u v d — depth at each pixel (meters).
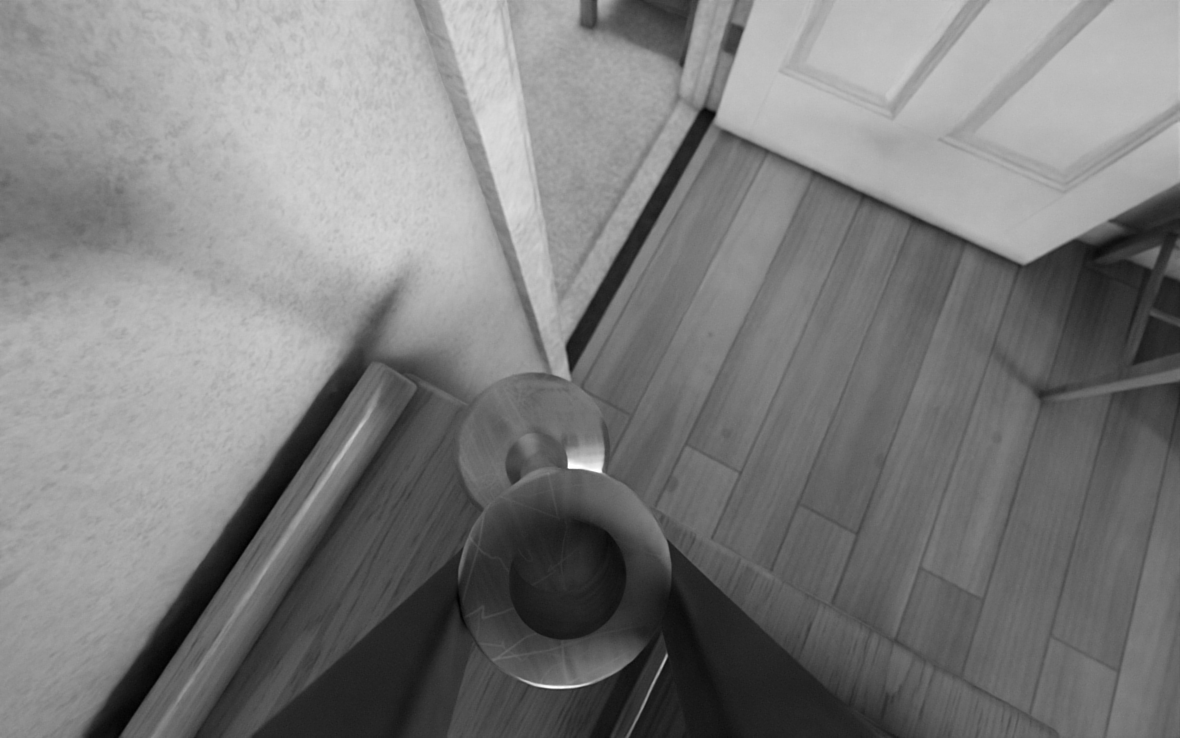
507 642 0.094
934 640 1.039
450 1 0.224
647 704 0.283
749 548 1.094
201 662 0.260
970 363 1.199
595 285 1.272
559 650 0.095
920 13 0.912
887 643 0.296
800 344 1.220
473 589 0.093
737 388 1.192
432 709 0.075
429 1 0.222
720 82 1.315
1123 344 1.206
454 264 0.384
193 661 0.259
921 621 1.049
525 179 0.388
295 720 0.063
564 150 1.385
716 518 1.112
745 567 0.309
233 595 0.268
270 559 0.273
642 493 1.130
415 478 0.327
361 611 0.305
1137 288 1.245
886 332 1.224
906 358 1.206
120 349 0.179
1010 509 1.107
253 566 0.271
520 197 0.395
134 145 0.153
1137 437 1.145
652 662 0.255
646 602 0.097
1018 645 1.033
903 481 1.127
